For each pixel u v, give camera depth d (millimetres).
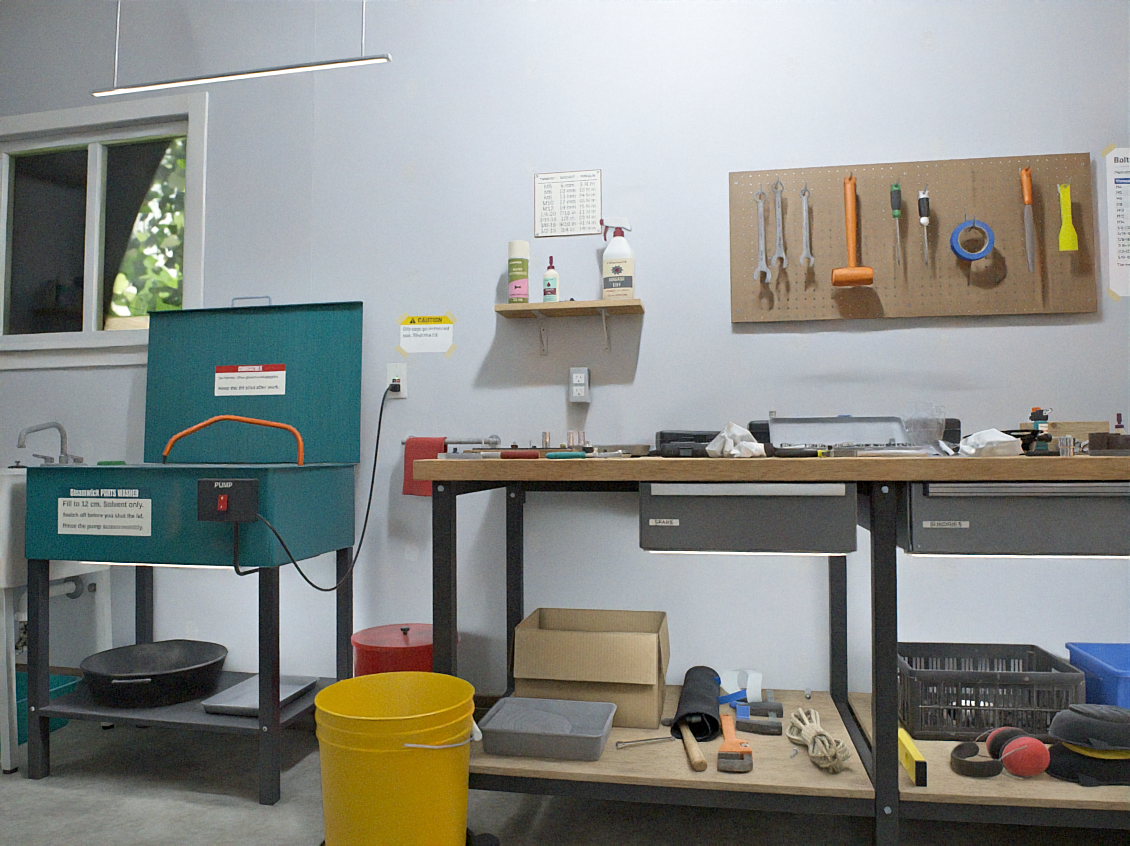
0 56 2969
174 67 2820
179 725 2103
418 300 2613
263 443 2629
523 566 2471
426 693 1697
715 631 2399
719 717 1971
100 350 2819
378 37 2675
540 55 2566
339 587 2501
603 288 2404
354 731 1416
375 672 2201
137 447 2790
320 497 2322
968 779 1653
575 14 2550
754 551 1717
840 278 2269
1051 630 2225
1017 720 1850
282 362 2637
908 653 2162
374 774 1411
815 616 2347
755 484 1639
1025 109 2287
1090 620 2206
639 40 2508
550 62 2559
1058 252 2235
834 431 2069
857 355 2352
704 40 2469
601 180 2513
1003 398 2272
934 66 2339
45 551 2189
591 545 2479
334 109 2695
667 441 2230
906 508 1633
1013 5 2302
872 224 2333
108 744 2466
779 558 2373
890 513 1626
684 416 2440
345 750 1419
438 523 1804
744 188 2406
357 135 2676
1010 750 1654
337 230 2676
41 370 2878
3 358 2898
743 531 1665
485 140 2590
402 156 2642
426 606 2571
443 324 2594
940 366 2307
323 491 2341
